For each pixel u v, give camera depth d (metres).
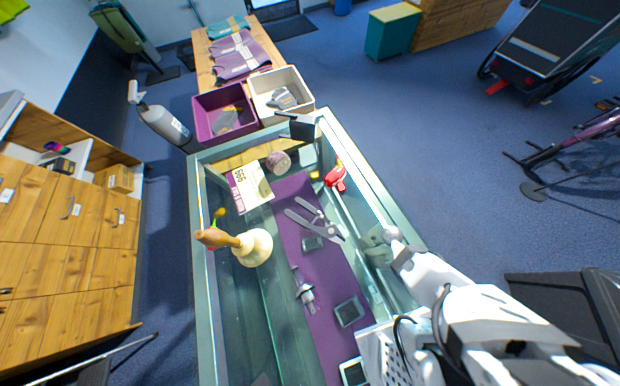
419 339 0.162
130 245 1.220
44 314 0.762
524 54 1.476
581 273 0.748
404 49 2.295
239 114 0.810
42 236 0.848
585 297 0.734
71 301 0.852
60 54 1.691
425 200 1.363
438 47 2.376
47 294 0.792
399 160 1.557
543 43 1.369
